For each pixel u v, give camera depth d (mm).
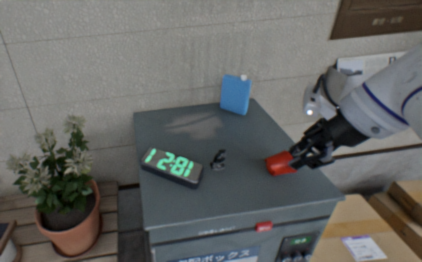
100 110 850
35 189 551
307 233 593
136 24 723
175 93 853
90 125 875
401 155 1175
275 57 832
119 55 762
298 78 885
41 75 763
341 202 1073
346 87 821
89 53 748
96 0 678
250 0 729
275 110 944
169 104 872
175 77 823
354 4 767
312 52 840
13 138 862
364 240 933
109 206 878
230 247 583
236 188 568
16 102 797
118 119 877
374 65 874
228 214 515
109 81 801
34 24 688
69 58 748
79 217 700
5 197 937
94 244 746
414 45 877
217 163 610
